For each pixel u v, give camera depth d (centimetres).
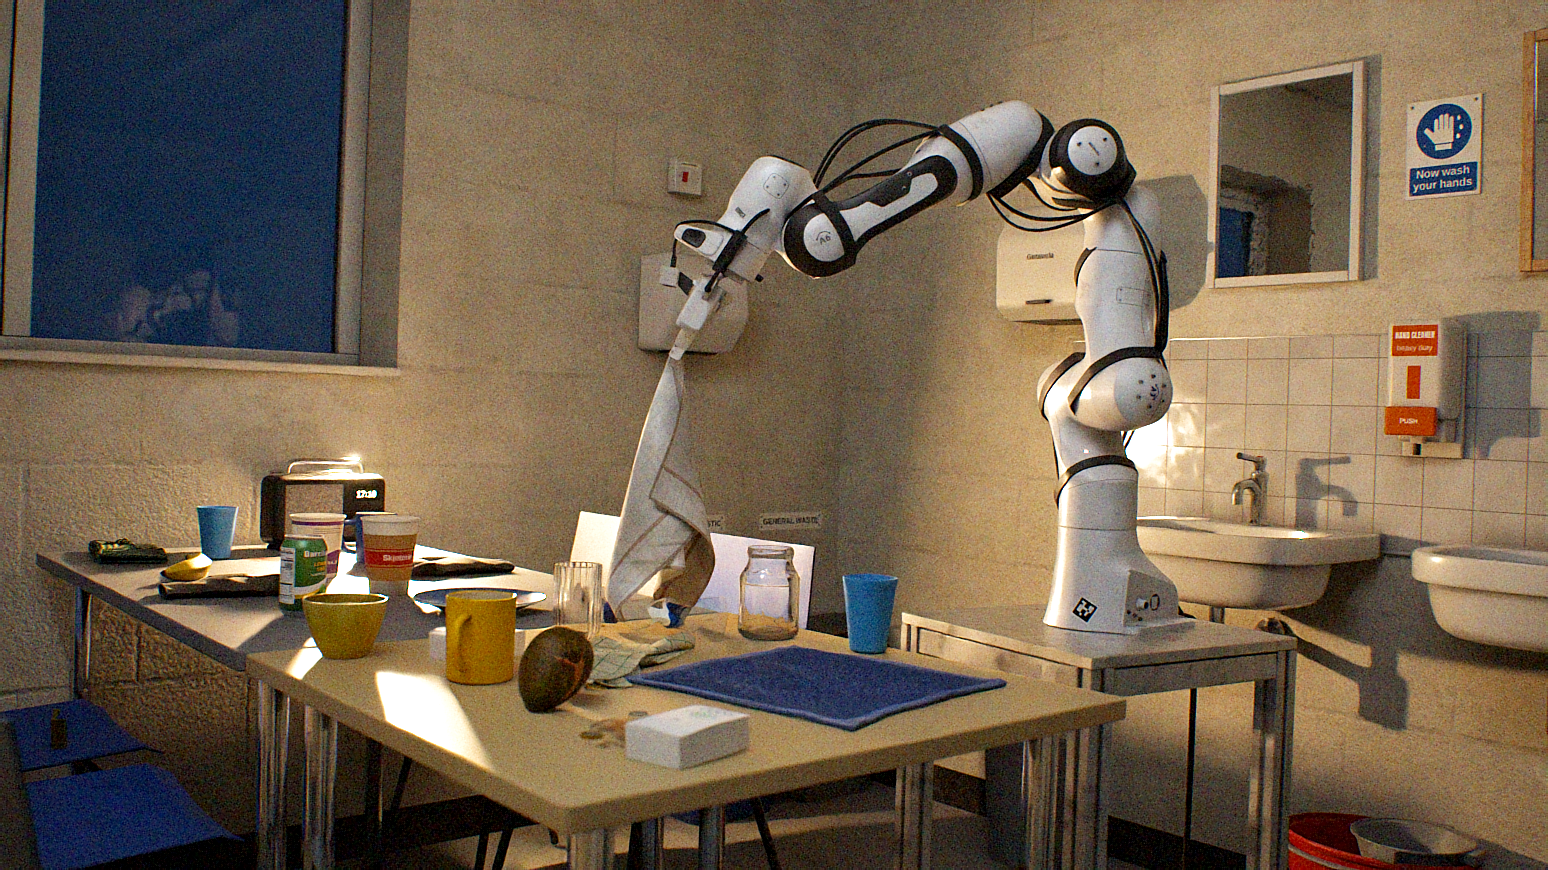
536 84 326.0
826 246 177.5
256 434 283.9
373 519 218.7
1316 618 280.5
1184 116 307.9
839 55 391.0
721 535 266.0
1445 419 254.1
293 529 232.2
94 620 263.5
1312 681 280.8
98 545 248.0
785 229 179.6
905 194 180.4
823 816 345.6
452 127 311.8
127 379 266.6
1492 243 254.4
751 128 370.1
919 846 195.7
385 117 313.0
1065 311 309.2
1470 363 256.4
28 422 254.9
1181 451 305.9
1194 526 289.9
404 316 305.3
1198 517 301.4
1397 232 268.9
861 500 387.7
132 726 268.5
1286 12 288.5
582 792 107.8
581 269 335.7
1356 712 273.1
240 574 215.0
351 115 317.4
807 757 121.4
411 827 309.0
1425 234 264.5
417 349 307.6
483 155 317.2
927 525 367.5
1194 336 304.9
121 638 266.9
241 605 198.1
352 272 318.7
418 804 310.1
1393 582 268.0
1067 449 189.3
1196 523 289.7
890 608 176.4
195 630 175.4
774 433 378.2
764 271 374.4
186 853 275.9
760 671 159.3
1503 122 253.0
